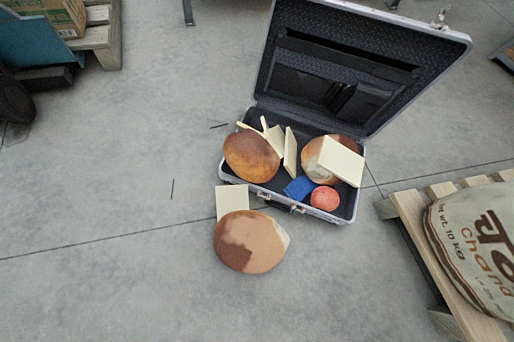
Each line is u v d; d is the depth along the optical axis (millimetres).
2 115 625
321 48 524
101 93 790
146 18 984
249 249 475
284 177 678
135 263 560
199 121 758
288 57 573
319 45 524
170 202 632
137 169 671
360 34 476
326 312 534
